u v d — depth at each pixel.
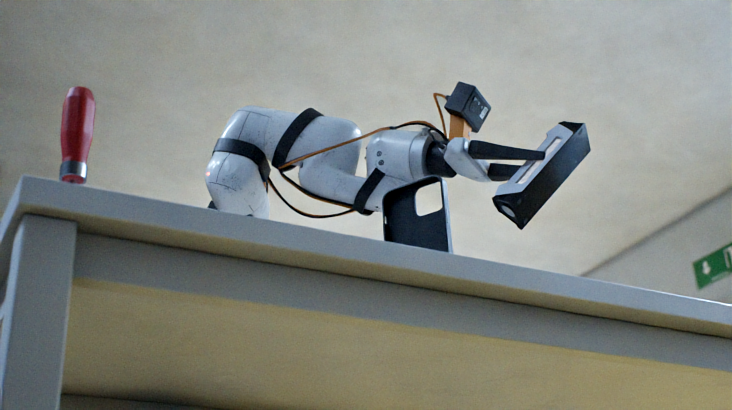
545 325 0.969
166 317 0.958
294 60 3.714
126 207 0.779
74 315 0.943
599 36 3.667
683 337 1.052
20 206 0.745
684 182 4.720
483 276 0.919
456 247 5.258
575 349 0.975
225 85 3.839
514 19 3.554
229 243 0.818
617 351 0.999
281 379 1.146
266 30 3.547
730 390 1.268
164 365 1.083
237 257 0.843
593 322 1.001
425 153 1.427
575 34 3.649
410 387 1.195
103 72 3.728
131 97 3.883
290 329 1.002
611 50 3.748
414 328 0.901
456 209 4.864
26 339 0.711
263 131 1.478
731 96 4.069
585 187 4.720
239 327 0.991
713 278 4.787
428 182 1.141
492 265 0.930
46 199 0.751
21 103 3.886
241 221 0.823
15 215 0.758
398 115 4.085
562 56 3.768
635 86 3.972
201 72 3.756
